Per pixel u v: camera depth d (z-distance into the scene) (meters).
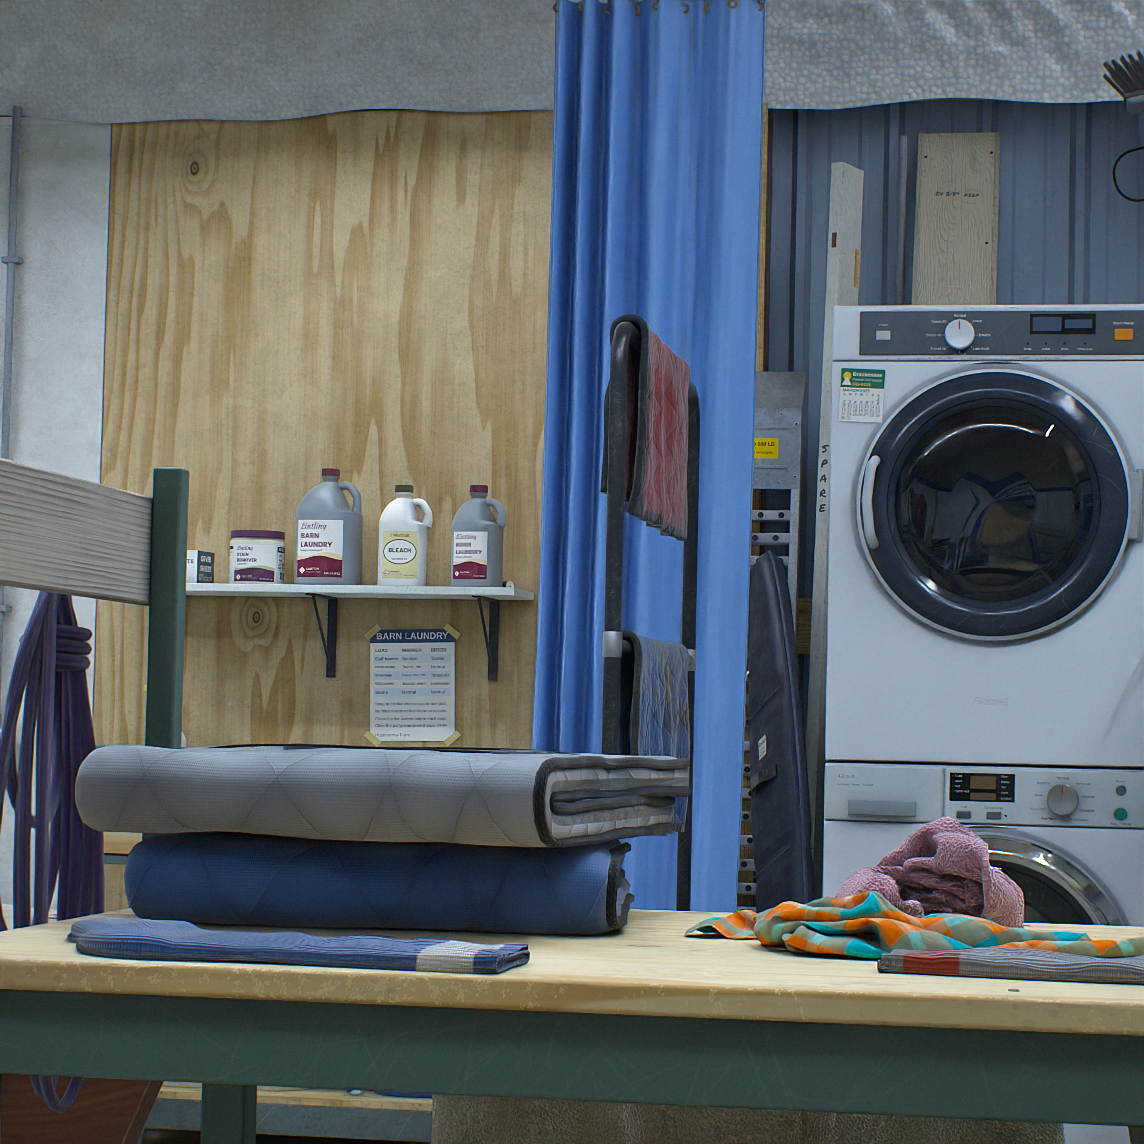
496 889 1.971
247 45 7.029
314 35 6.985
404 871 1.978
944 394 5.726
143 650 7.000
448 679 6.853
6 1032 1.726
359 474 6.927
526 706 6.818
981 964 1.714
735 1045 1.645
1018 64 6.684
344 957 1.687
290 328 6.980
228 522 6.980
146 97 7.071
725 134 5.705
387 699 6.877
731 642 5.659
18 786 2.212
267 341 6.989
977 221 6.676
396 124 6.962
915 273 6.640
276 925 2.000
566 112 5.796
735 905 5.656
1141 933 2.140
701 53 5.766
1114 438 5.683
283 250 6.995
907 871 2.079
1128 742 5.666
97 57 7.088
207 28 7.048
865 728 5.762
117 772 1.974
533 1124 2.355
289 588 6.678
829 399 6.391
